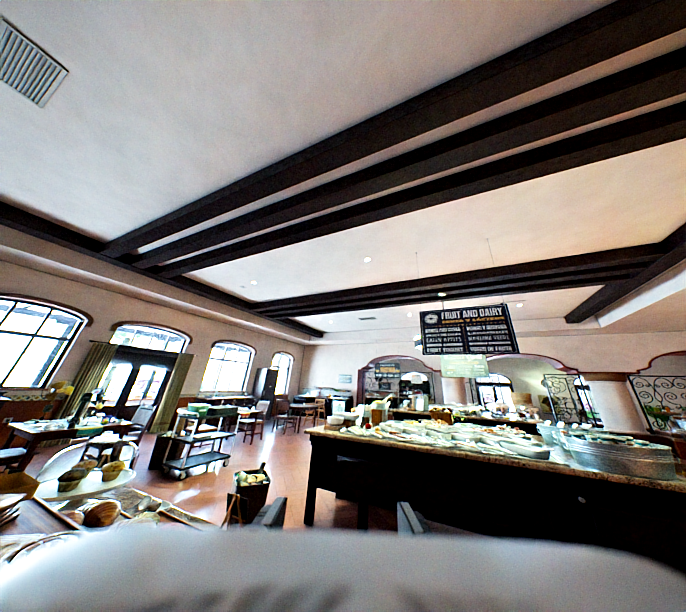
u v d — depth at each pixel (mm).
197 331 6765
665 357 8085
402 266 4343
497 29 1460
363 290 5262
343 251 3946
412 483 1946
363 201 2862
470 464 1821
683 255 3280
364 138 1938
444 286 4625
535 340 7455
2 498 482
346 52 1591
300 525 2136
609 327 6195
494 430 2698
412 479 1957
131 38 1571
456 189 2388
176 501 2454
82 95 1905
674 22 1272
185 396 6234
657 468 1435
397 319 7695
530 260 3959
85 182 2768
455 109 1710
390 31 1488
